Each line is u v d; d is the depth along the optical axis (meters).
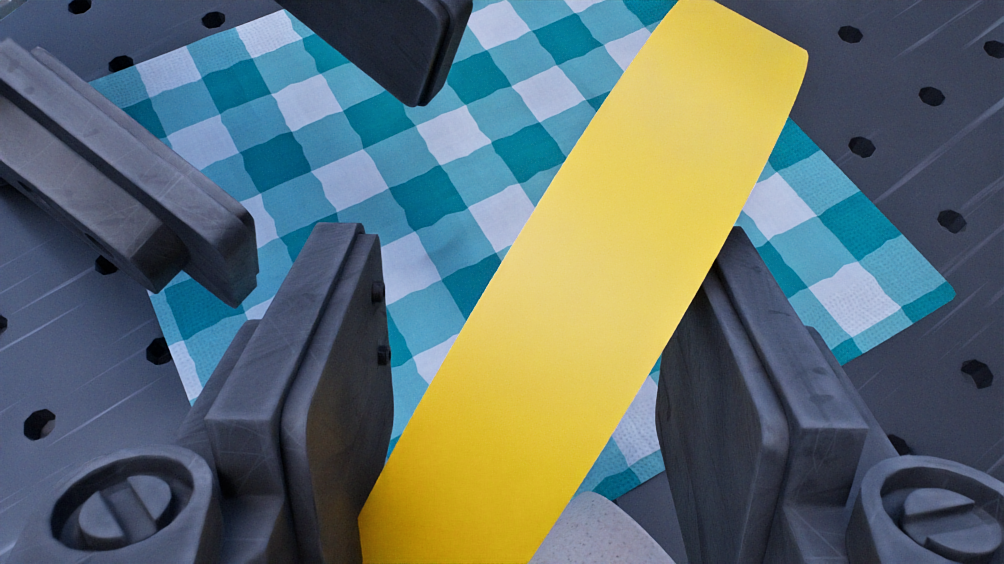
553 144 0.353
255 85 0.371
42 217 0.337
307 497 0.063
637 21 0.392
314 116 0.363
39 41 0.386
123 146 0.099
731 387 0.068
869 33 0.389
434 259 0.326
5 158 0.102
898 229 0.335
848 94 0.370
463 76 0.374
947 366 0.305
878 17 0.394
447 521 0.077
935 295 0.319
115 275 0.324
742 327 0.071
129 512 0.054
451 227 0.333
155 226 0.105
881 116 0.364
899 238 0.331
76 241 0.331
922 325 0.313
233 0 0.399
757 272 0.078
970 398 0.299
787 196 0.342
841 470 0.058
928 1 0.400
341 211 0.337
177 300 0.317
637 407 0.296
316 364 0.066
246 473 0.060
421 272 0.323
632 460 0.286
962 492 0.056
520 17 0.393
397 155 0.352
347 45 0.141
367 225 0.333
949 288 0.320
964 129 0.360
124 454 0.058
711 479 0.074
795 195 0.342
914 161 0.352
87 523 0.052
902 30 0.390
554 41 0.385
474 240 0.330
